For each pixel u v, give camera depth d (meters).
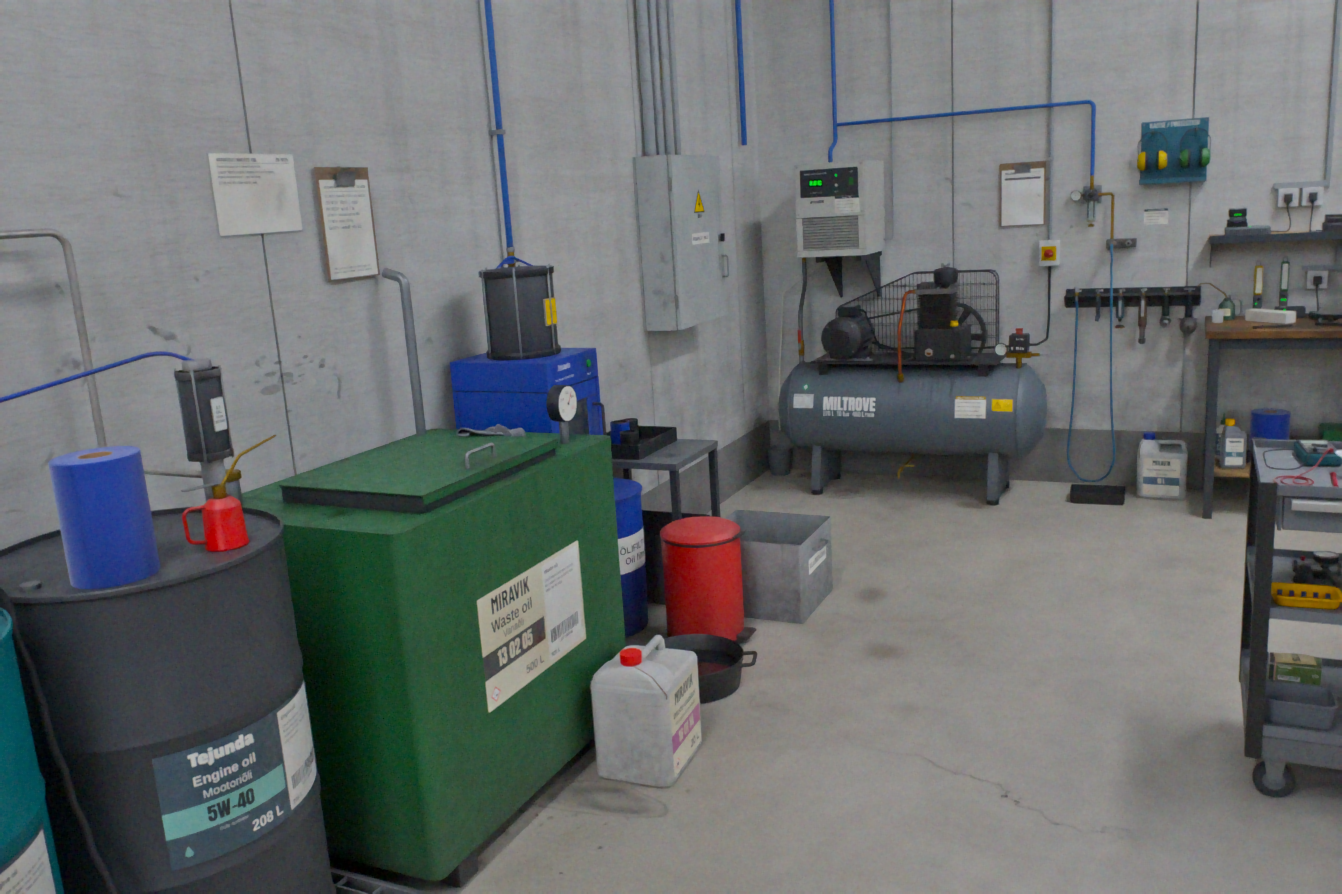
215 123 2.820
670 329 5.004
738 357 6.136
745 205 6.147
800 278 6.347
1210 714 3.340
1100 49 5.424
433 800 2.577
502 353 3.636
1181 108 5.330
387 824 2.637
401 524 2.500
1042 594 4.385
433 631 2.548
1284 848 2.666
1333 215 5.073
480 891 2.702
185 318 2.758
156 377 2.687
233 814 2.093
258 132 2.949
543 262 4.263
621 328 4.866
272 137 2.994
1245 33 5.150
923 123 5.863
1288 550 3.144
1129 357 5.679
